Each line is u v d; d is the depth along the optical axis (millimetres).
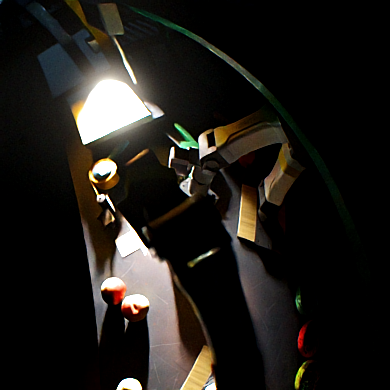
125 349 602
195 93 525
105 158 795
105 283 631
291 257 270
